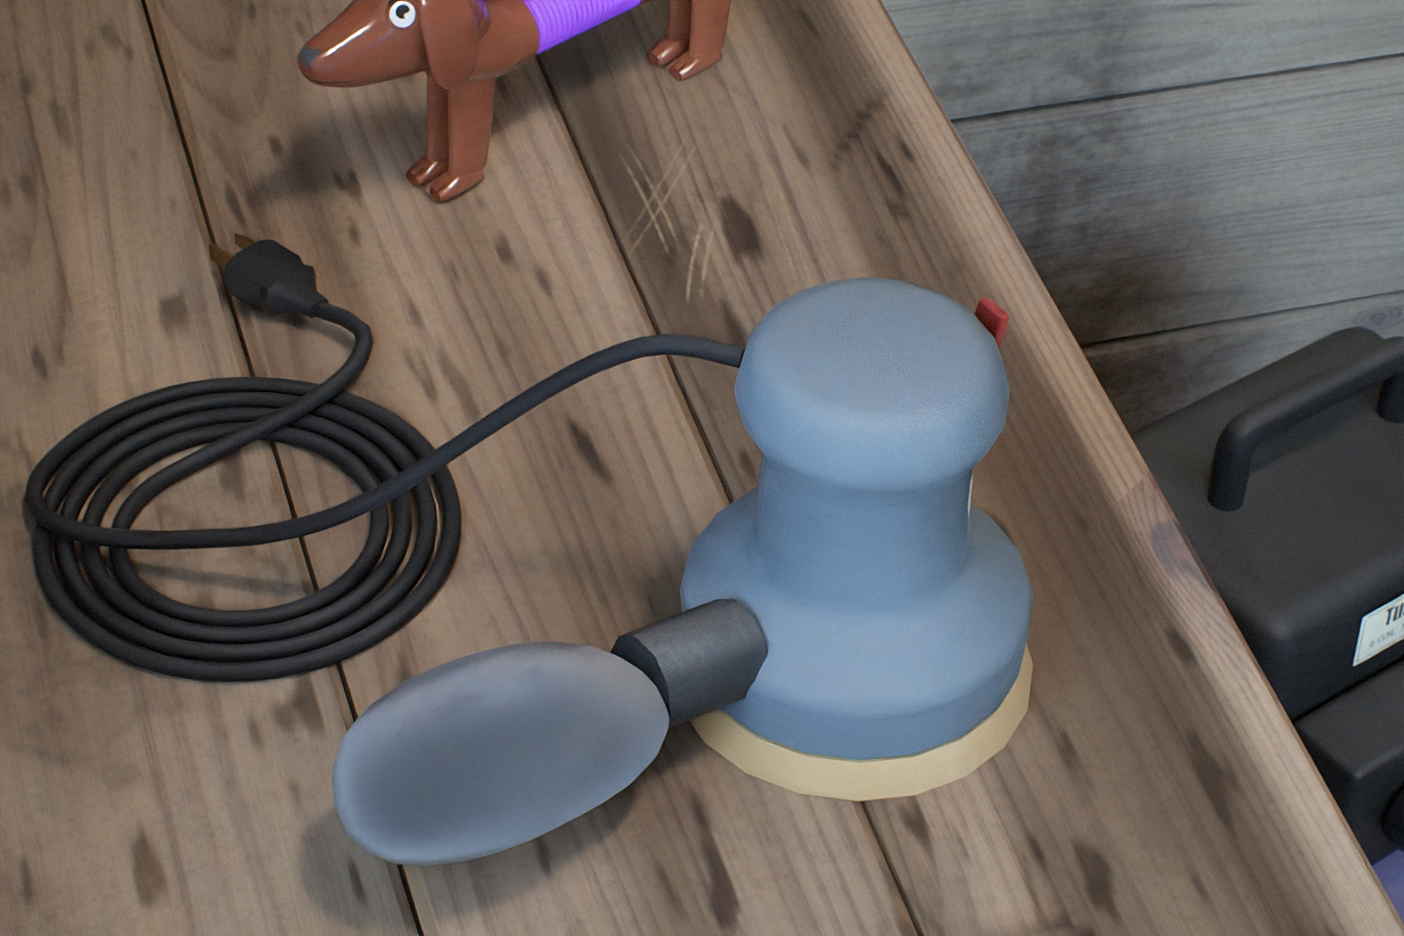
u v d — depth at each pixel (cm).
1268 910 114.4
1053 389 133.7
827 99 147.2
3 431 130.5
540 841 115.9
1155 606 125.0
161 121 145.1
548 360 134.3
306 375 133.3
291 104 146.2
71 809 116.5
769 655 116.1
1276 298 245.5
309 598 123.3
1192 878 115.4
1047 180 232.3
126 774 117.7
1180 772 118.9
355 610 123.5
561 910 113.9
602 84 147.6
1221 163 235.7
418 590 123.8
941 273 138.7
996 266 139.2
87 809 116.5
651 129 145.4
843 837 116.5
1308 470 210.6
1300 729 204.6
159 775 117.8
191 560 125.6
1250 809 117.7
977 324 113.8
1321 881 115.4
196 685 120.9
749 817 117.1
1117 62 227.4
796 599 116.1
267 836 115.9
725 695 115.7
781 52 149.6
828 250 139.7
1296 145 236.5
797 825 116.9
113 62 148.2
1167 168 234.6
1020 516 128.3
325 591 123.6
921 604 116.0
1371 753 202.9
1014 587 119.0
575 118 145.8
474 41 135.6
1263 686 122.1
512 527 127.3
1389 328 250.7
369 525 127.2
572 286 137.7
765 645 116.0
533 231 140.2
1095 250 237.6
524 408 116.7
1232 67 230.4
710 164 143.7
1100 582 125.8
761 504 116.4
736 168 143.5
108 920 112.9
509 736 109.2
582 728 110.2
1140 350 245.1
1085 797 118.0
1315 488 209.4
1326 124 236.0
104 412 130.3
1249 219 239.8
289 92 146.8
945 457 110.9
